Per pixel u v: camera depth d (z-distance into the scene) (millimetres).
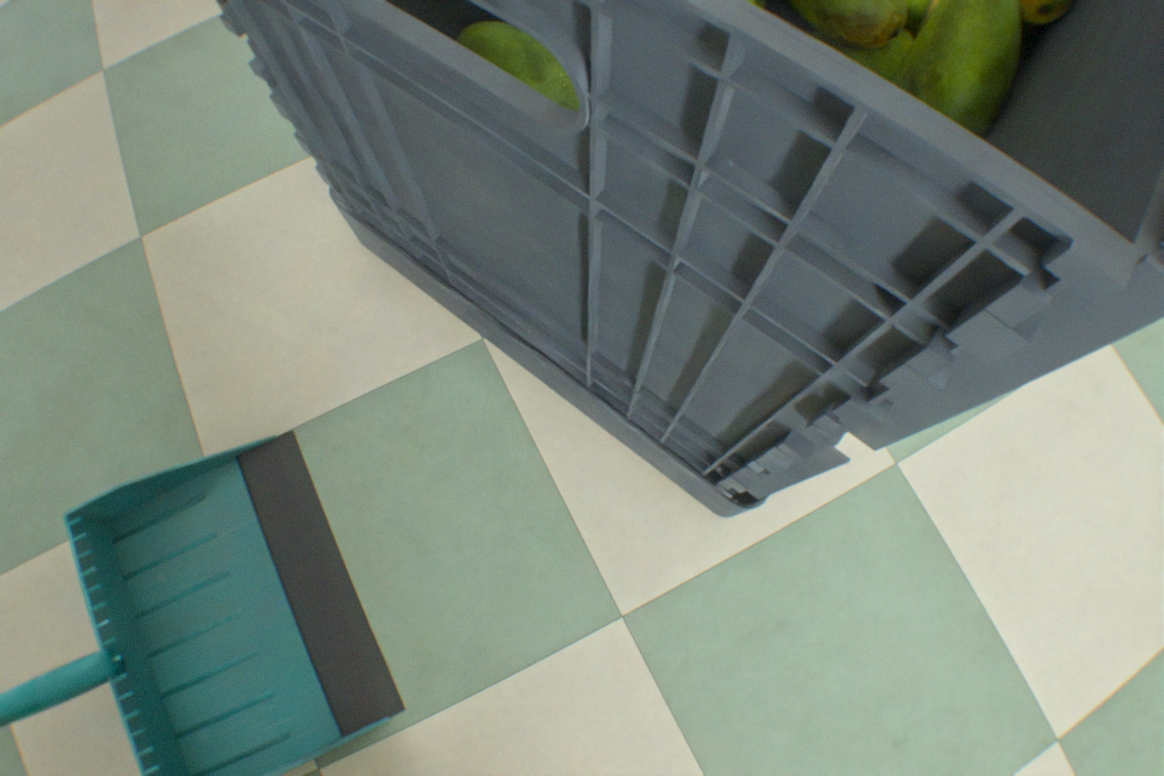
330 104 300
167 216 525
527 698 408
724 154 145
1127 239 101
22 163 550
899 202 121
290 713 402
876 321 157
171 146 548
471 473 454
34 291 506
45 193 538
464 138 232
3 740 394
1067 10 398
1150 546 428
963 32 353
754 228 152
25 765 389
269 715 402
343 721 398
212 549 436
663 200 178
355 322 491
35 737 396
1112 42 202
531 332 379
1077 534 433
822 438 217
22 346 491
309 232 517
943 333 141
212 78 572
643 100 148
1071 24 337
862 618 420
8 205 535
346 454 460
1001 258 108
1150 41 153
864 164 113
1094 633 411
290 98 322
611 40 138
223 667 410
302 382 477
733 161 145
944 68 371
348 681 408
